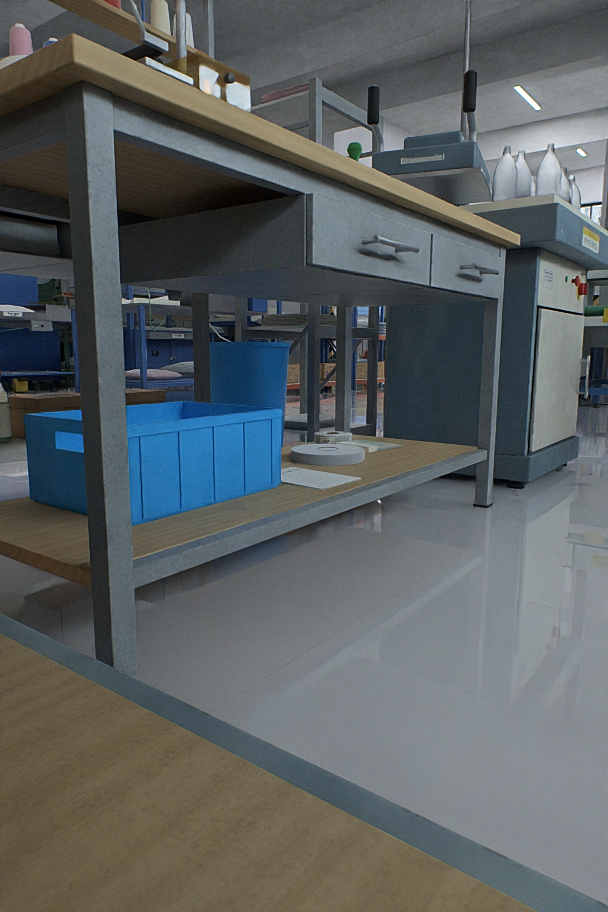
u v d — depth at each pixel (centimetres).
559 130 975.6
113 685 43.9
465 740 77.1
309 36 711.6
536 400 212.4
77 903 24.6
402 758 73.7
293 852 27.1
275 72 745.2
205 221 119.5
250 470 126.9
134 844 27.5
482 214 200.9
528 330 206.1
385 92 825.2
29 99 76.4
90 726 36.1
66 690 39.9
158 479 107.8
